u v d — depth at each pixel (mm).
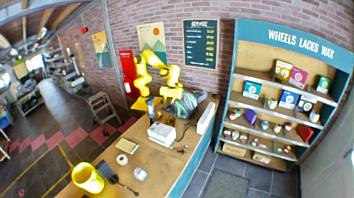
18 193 1036
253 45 1122
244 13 1003
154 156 996
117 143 1108
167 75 1083
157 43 1766
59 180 1548
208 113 1187
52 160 1880
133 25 1797
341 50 404
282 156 1270
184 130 1212
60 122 2931
